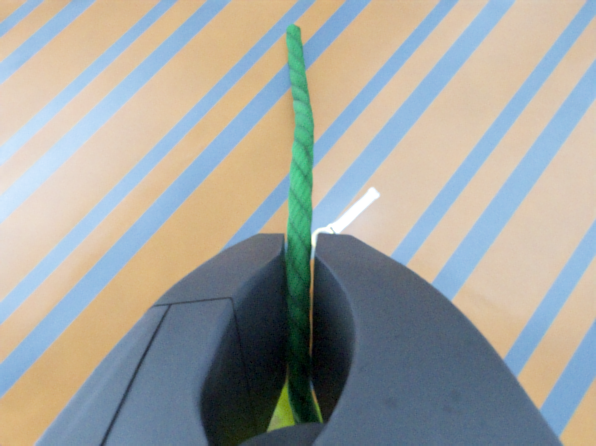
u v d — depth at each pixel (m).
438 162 0.152
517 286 0.138
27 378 0.136
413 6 0.173
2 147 0.161
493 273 0.140
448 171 0.151
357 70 0.165
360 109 0.160
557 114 0.156
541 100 0.158
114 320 0.140
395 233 0.145
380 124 0.158
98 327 0.140
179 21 0.175
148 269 0.145
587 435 0.125
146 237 0.148
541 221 0.144
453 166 0.152
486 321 0.135
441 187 0.149
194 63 0.169
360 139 0.156
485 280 0.139
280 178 0.153
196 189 0.153
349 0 0.175
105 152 0.159
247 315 0.060
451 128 0.156
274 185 0.152
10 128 0.163
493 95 0.159
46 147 0.160
